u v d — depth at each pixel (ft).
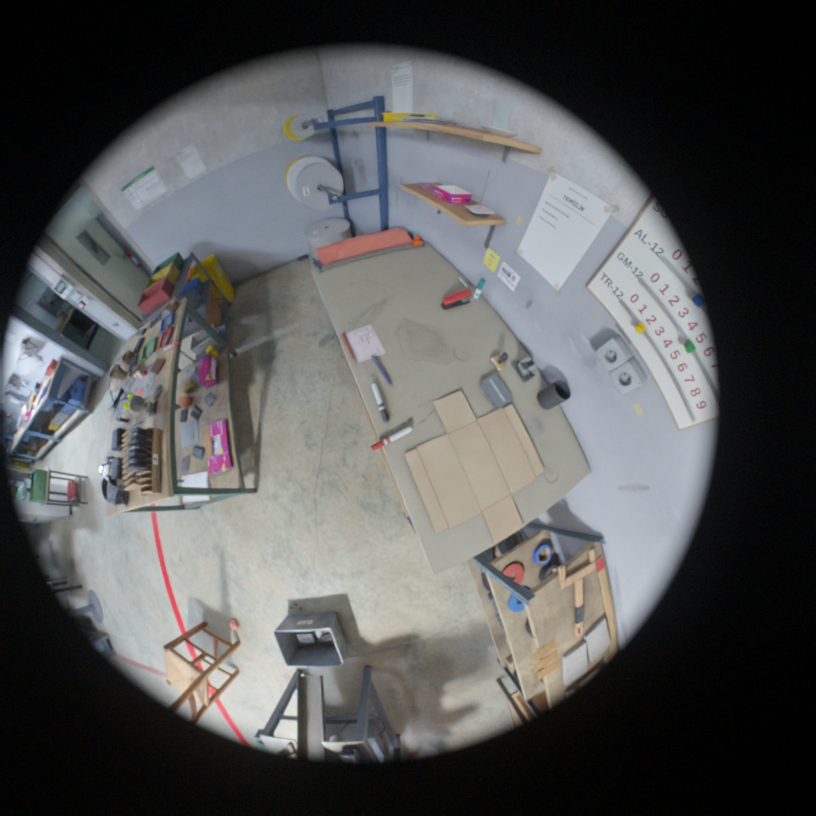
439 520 1.724
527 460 1.803
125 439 2.414
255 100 2.236
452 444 1.979
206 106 1.851
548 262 1.449
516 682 1.677
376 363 2.364
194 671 1.794
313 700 1.778
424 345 2.422
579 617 1.109
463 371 2.253
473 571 3.297
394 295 2.771
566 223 1.047
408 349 2.422
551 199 1.032
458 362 2.299
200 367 5.007
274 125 3.108
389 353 2.427
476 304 2.599
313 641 3.115
